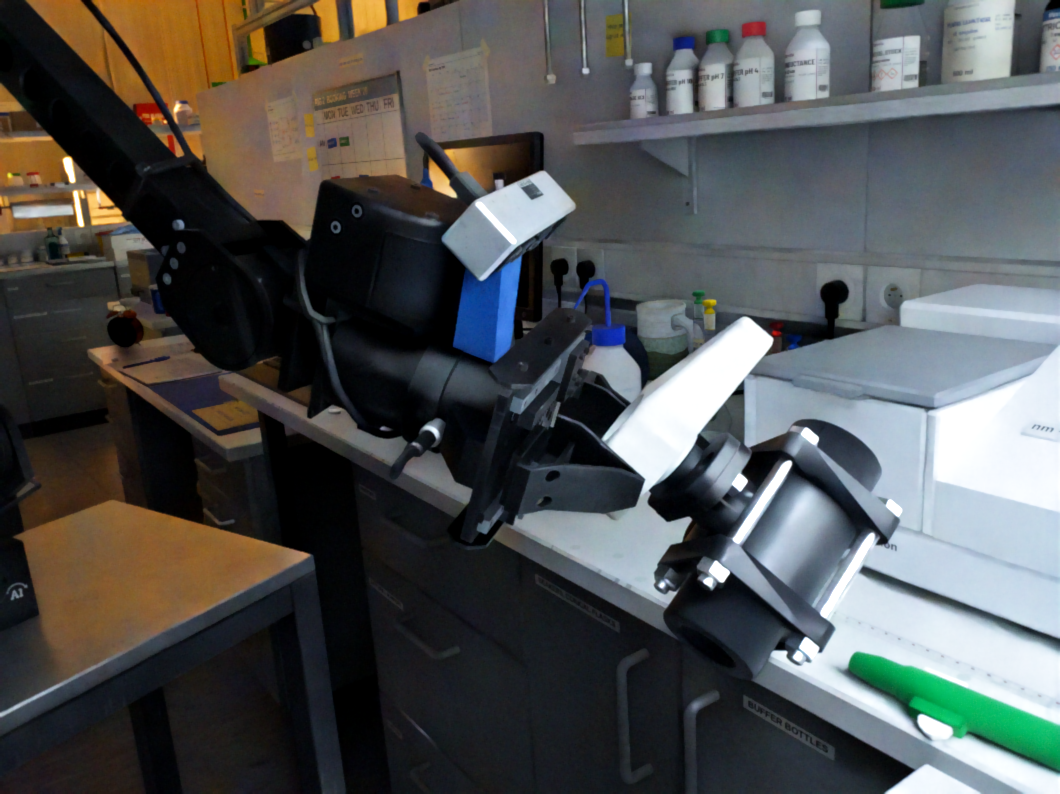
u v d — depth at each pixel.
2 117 4.890
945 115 1.190
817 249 1.470
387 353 0.434
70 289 4.805
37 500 3.885
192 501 3.034
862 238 1.398
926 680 0.602
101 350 3.112
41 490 4.012
